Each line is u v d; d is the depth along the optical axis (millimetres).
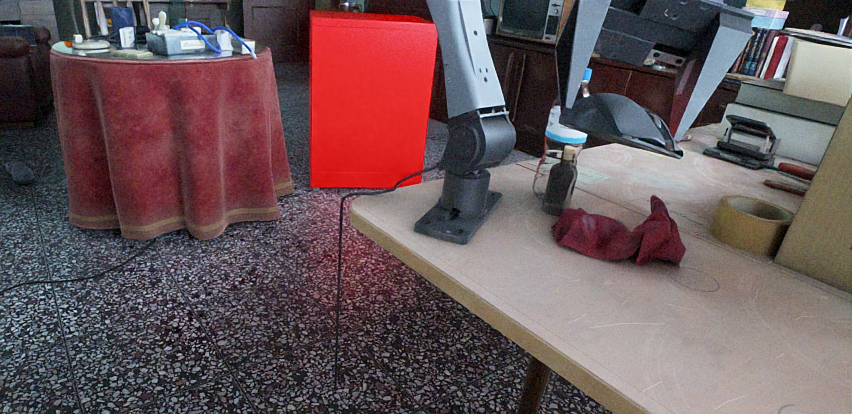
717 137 1264
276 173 2571
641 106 387
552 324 512
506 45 3837
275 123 2462
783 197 900
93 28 5532
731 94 2451
